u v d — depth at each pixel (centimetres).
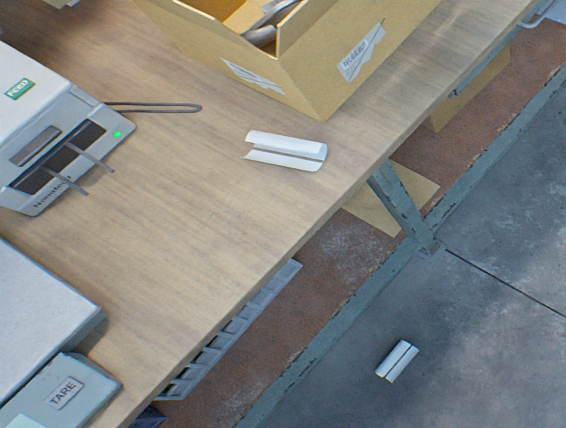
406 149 179.6
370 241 169.0
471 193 193.0
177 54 112.1
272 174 101.9
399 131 104.1
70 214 100.5
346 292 163.7
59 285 89.6
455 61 109.1
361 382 172.0
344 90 104.5
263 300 160.8
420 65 109.1
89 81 110.6
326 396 170.9
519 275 182.1
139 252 97.4
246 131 105.2
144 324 92.9
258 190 100.8
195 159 103.5
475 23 112.2
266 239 97.4
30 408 84.9
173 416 153.1
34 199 97.6
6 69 91.9
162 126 106.3
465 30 111.6
